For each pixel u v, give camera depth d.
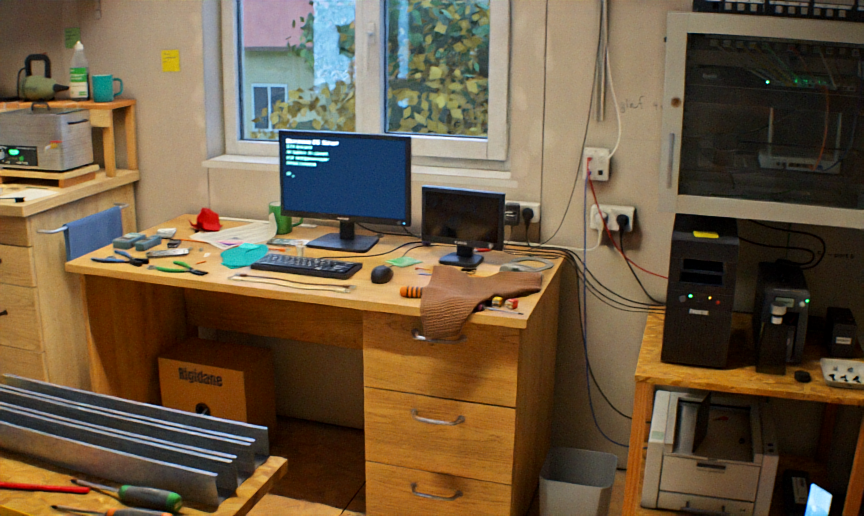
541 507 2.344
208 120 3.073
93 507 1.188
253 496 1.243
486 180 2.777
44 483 1.243
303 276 2.435
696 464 2.298
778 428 2.657
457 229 2.549
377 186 2.666
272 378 3.025
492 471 2.276
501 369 2.195
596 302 2.757
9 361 2.842
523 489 2.447
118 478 1.257
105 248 2.705
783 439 2.660
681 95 2.091
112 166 3.042
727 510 2.295
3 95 3.337
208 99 3.059
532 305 2.206
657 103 2.545
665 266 2.657
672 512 2.357
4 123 2.896
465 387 2.240
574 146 2.659
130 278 2.470
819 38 1.948
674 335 2.188
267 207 3.058
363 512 2.633
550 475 2.485
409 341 2.260
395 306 2.214
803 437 2.636
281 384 3.223
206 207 3.141
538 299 2.252
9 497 1.198
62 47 3.185
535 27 2.608
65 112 2.877
